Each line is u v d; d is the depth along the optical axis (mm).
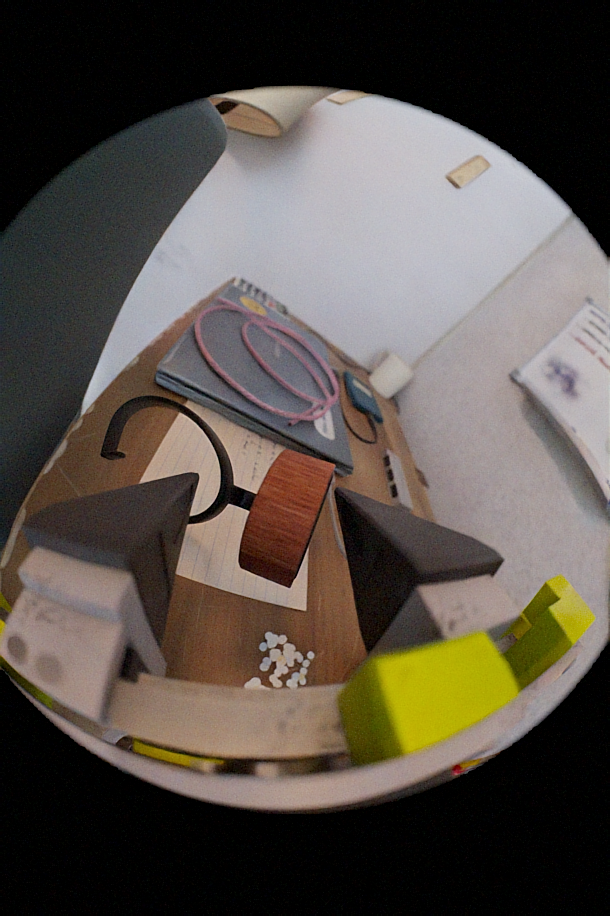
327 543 226
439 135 211
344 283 551
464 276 502
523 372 386
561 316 324
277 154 325
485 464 412
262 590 162
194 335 249
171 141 50
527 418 365
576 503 241
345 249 493
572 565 210
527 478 332
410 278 528
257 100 102
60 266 66
